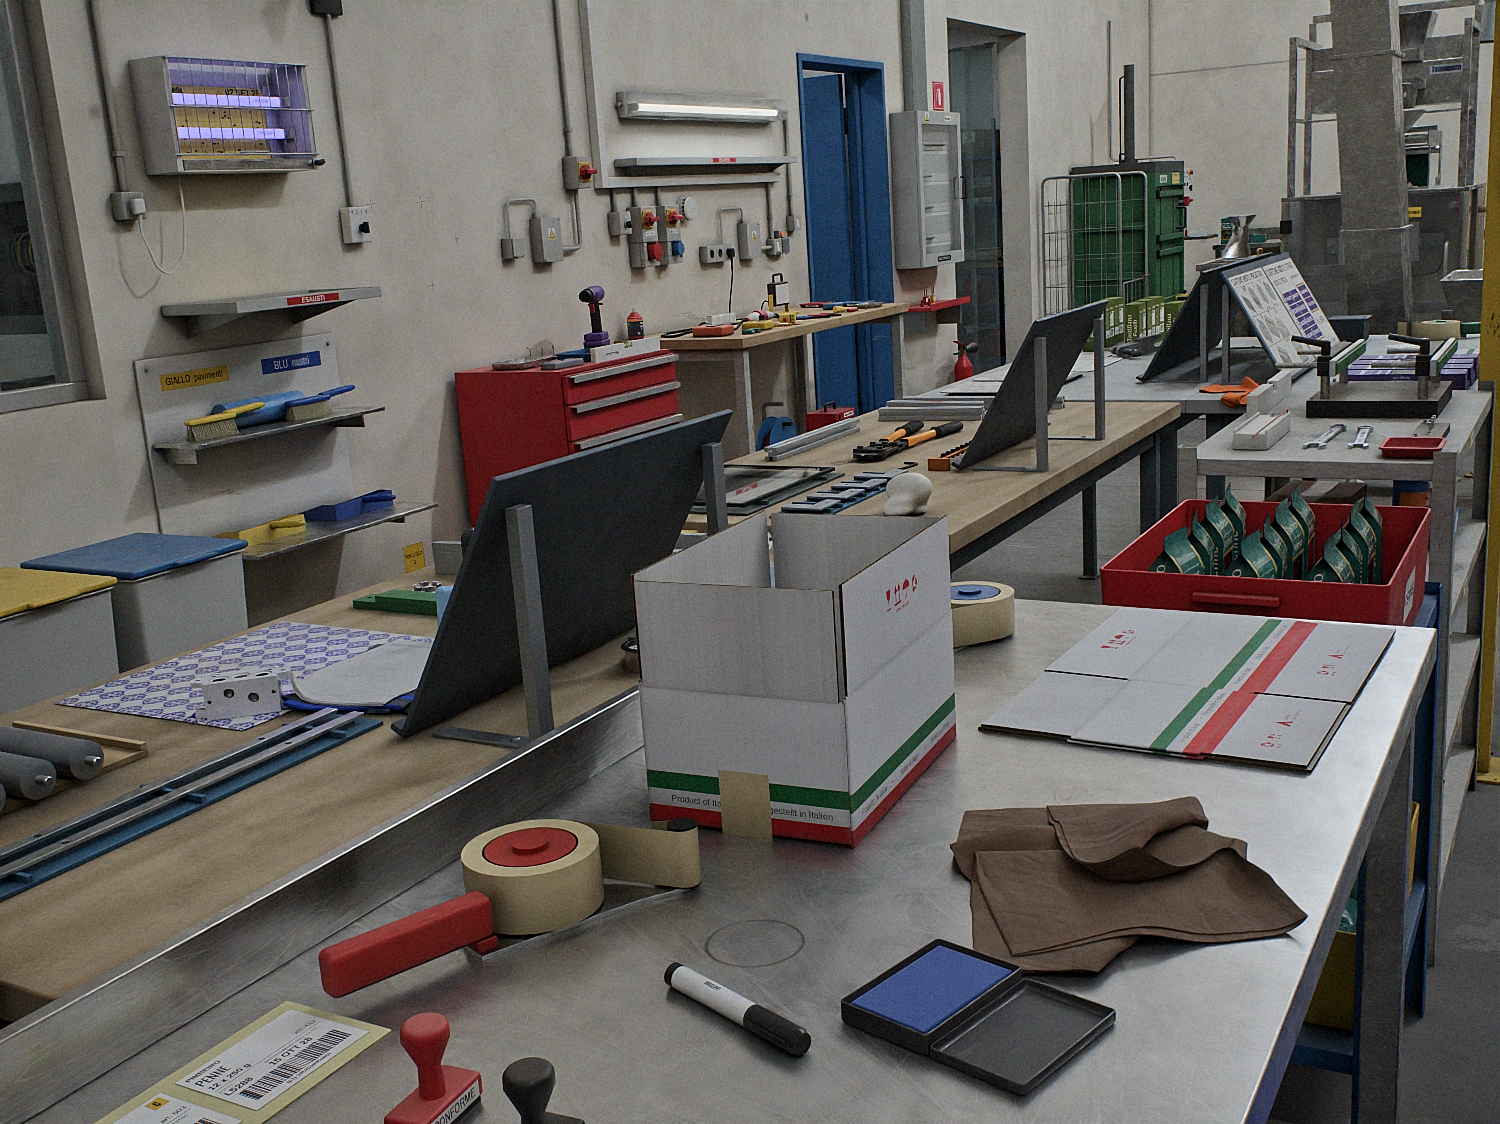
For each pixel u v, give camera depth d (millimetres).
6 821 1458
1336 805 1284
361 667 1841
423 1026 896
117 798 1454
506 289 5466
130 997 1011
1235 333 9035
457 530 5308
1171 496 3833
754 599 1243
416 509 4579
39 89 3879
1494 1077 2320
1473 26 7444
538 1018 1029
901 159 8244
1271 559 2043
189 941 1051
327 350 4704
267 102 4375
